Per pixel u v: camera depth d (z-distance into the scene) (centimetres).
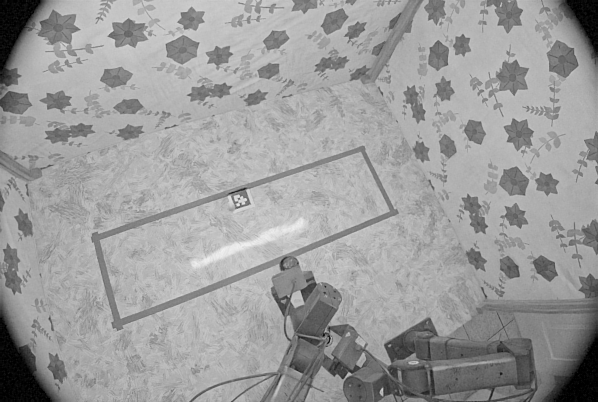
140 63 66.3
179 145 95.0
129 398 70.2
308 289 66.1
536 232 71.6
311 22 77.1
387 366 59.3
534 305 74.7
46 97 61.2
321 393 79.5
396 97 108.5
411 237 99.3
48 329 68.9
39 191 82.0
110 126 82.0
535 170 66.9
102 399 68.5
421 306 92.5
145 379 72.6
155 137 94.3
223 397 74.9
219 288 83.7
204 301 81.9
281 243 90.9
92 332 73.6
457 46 76.0
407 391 52.9
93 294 76.7
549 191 64.9
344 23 82.3
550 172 63.3
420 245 99.0
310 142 103.9
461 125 84.8
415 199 104.2
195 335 78.7
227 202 91.9
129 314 77.1
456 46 76.3
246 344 80.3
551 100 57.5
